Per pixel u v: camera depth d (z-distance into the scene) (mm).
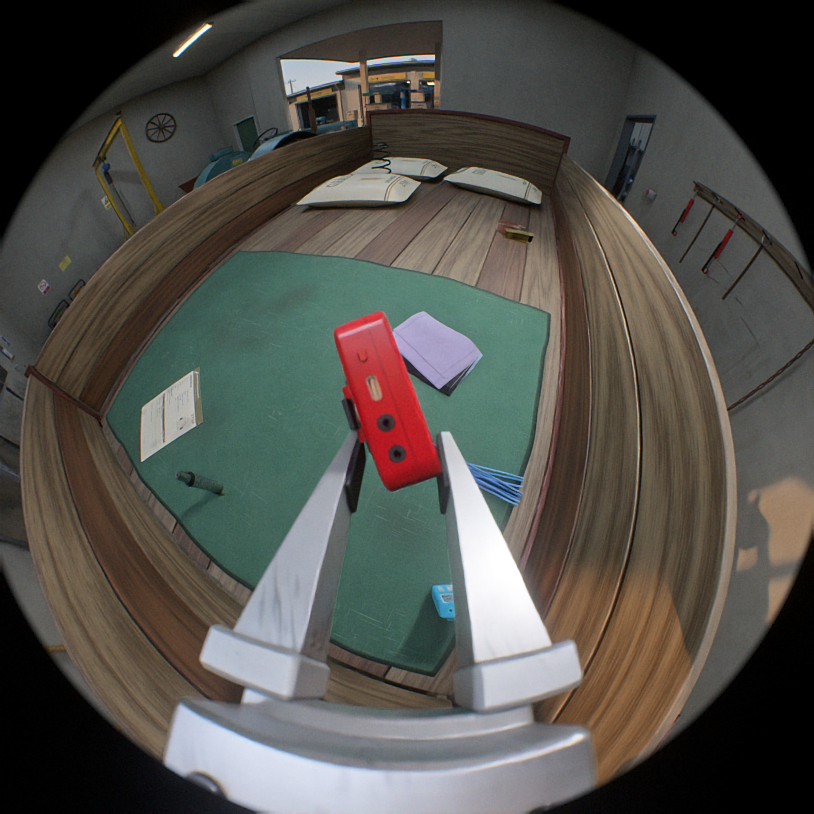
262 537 440
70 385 402
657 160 814
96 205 1495
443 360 600
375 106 4566
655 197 1058
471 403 564
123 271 497
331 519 70
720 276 543
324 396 582
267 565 413
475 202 1114
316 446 529
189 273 813
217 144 3302
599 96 1003
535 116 1931
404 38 1874
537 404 558
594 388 397
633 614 117
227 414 567
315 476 500
